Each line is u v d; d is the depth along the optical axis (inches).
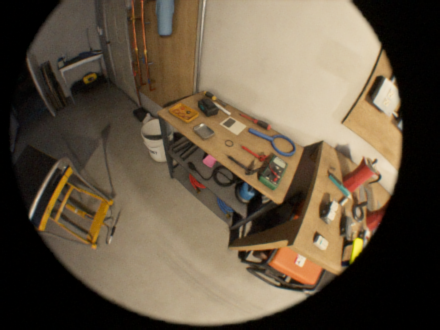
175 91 48.44
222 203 43.50
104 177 48.32
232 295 24.57
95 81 91.19
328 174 17.59
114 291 20.22
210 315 19.14
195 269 30.61
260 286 26.23
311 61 18.76
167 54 41.23
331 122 20.90
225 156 23.84
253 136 28.02
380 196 13.36
